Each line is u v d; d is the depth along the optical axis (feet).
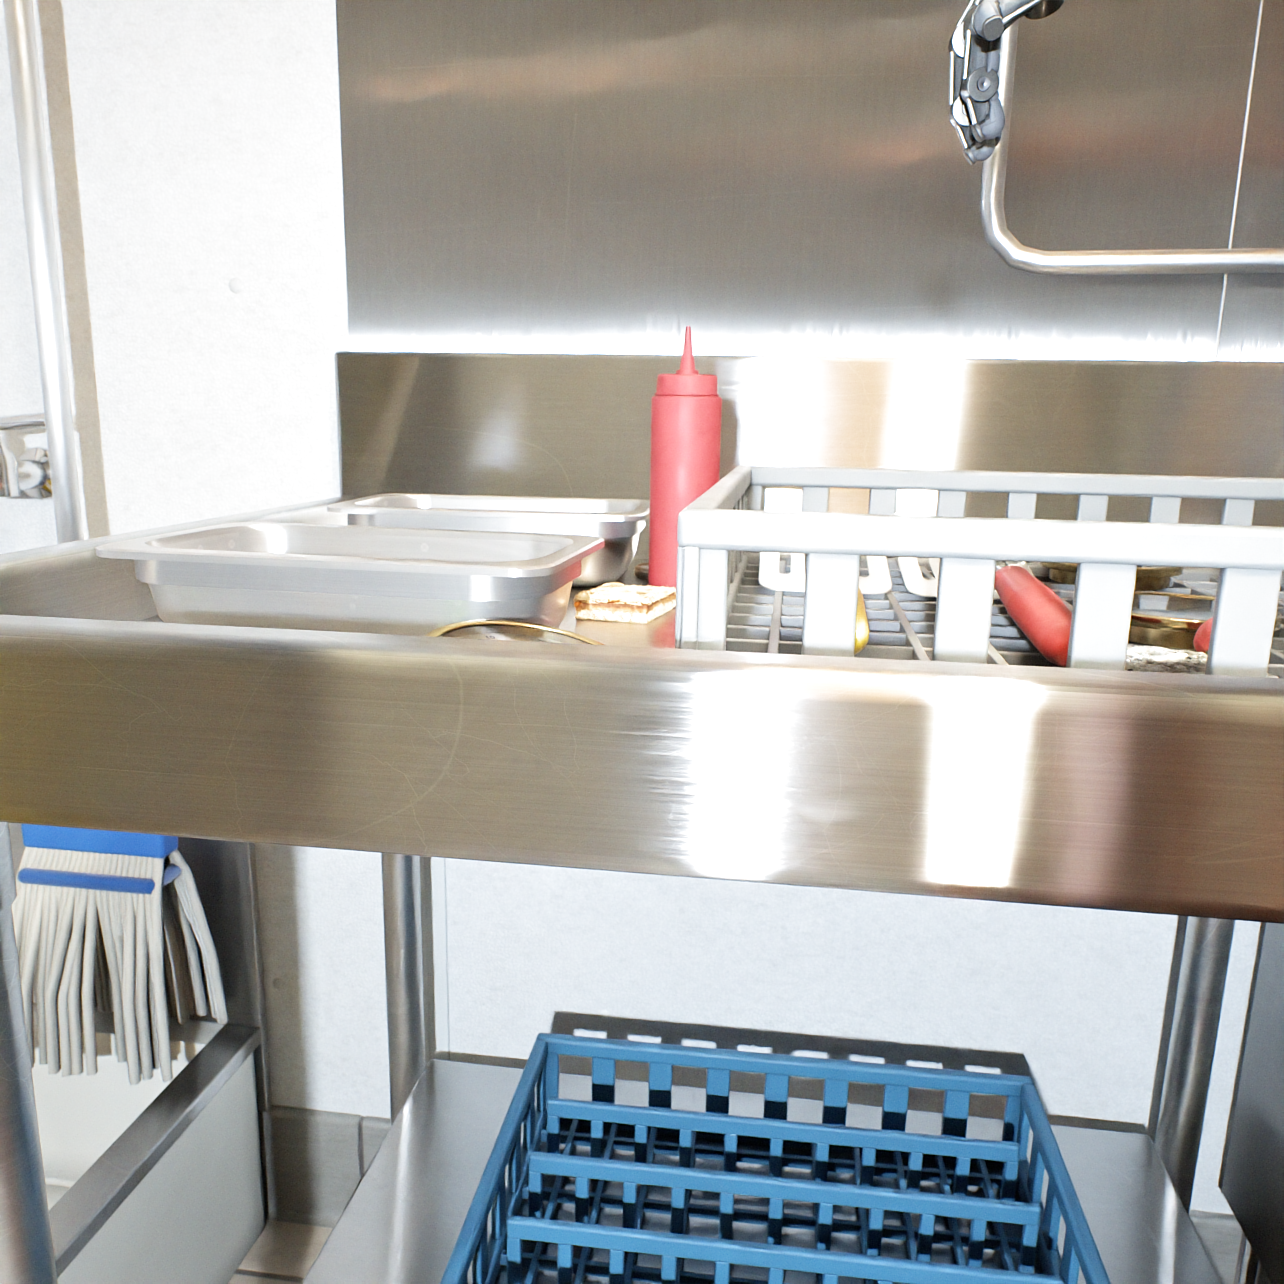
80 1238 3.189
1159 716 1.182
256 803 1.371
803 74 3.286
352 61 3.474
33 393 3.900
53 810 1.419
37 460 3.898
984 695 1.209
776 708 1.243
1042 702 1.200
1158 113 3.166
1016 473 3.020
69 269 3.779
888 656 1.994
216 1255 4.007
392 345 3.654
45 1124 4.358
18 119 3.312
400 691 1.308
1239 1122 3.652
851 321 3.419
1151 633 2.041
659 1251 2.797
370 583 1.864
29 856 3.856
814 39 3.260
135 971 3.787
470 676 1.293
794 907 3.891
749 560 3.181
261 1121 4.399
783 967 3.948
